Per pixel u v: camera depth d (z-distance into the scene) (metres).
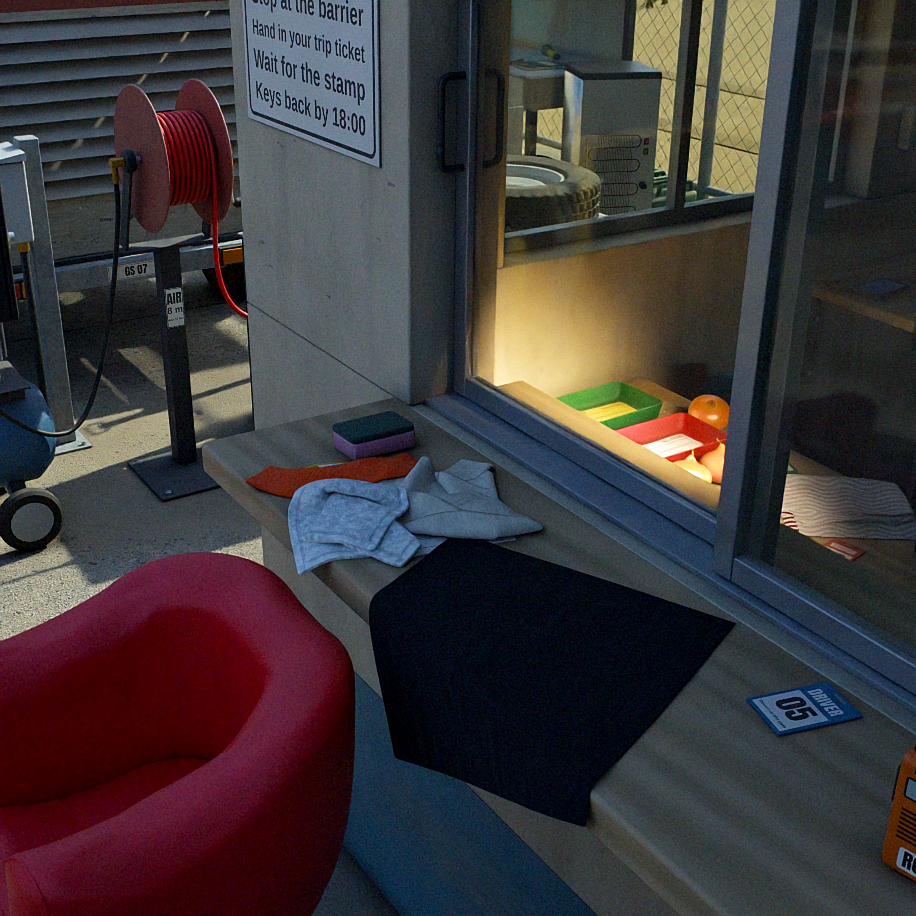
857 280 2.768
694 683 1.215
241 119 2.058
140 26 4.052
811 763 1.109
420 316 1.757
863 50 2.732
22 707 1.394
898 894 0.968
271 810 1.175
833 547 1.976
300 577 2.303
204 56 4.218
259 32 1.922
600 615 1.314
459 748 1.237
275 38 1.882
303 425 1.746
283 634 1.334
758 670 1.235
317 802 1.224
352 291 1.870
